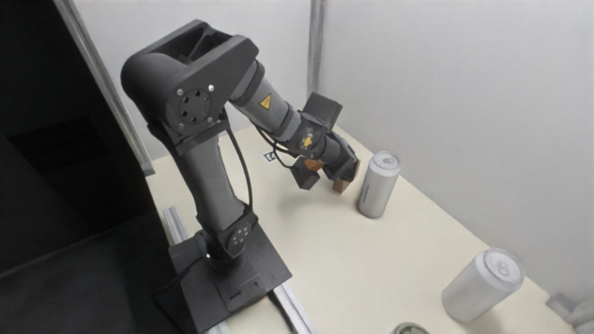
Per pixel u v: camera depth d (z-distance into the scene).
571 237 0.482
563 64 0.408
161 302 1.355
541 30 0.414
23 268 1.467
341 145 0.616
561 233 0.493
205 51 0.328
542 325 0.513
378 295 0.548
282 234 0.642
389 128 0.749
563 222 0.484
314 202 0.709
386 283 0.565
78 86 1.109
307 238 0.636
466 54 0.515
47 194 1.298
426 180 0.708
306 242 0.628
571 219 0.472
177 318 1.306
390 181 0.583
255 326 0.506
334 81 0.872
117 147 1.342
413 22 0.579
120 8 0.563
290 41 0.824
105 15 0.557
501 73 0.479
